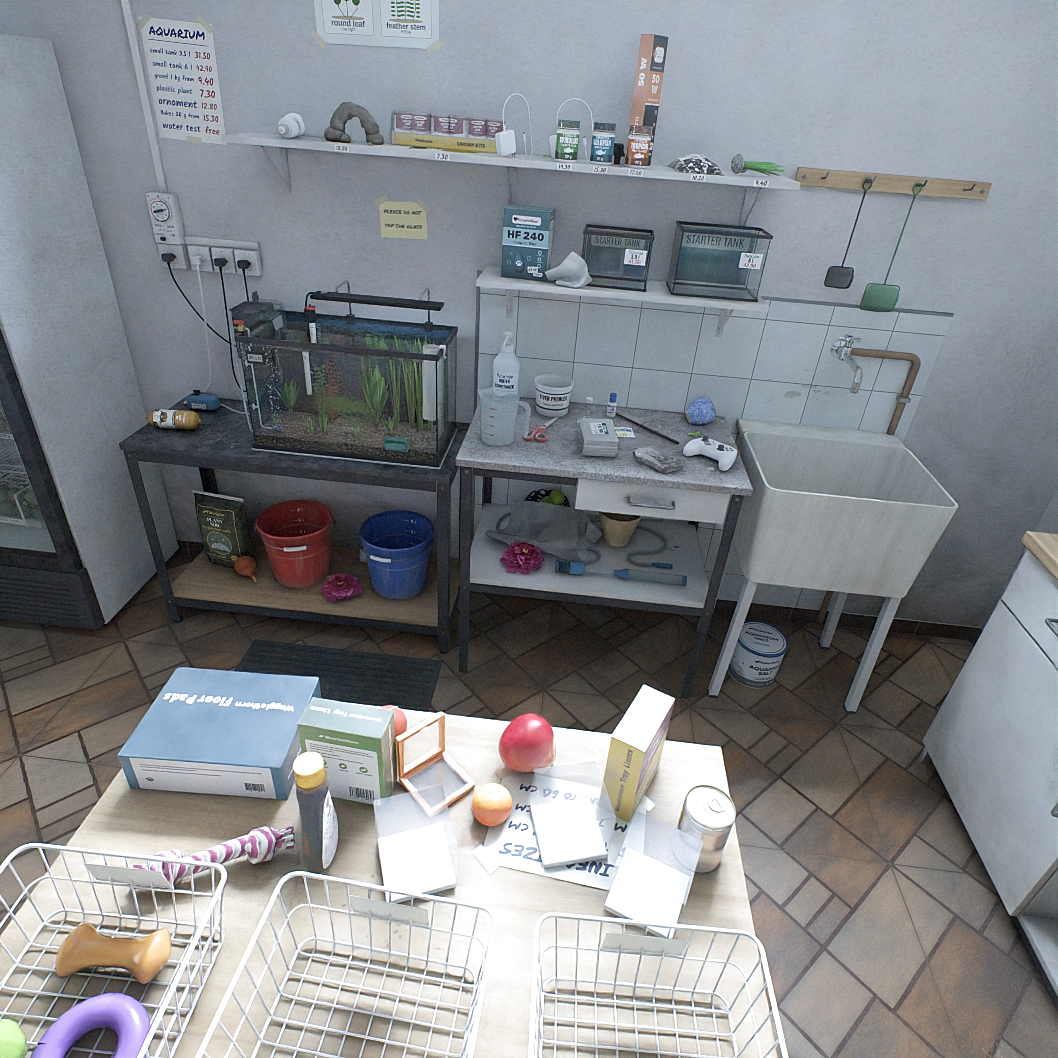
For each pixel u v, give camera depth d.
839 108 1.866
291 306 2.298
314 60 1.920
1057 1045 1.542
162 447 2.133
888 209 1.983
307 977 0.857
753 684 2.431
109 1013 0.783
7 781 1.928
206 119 2.022
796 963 1.655
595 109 1.920
